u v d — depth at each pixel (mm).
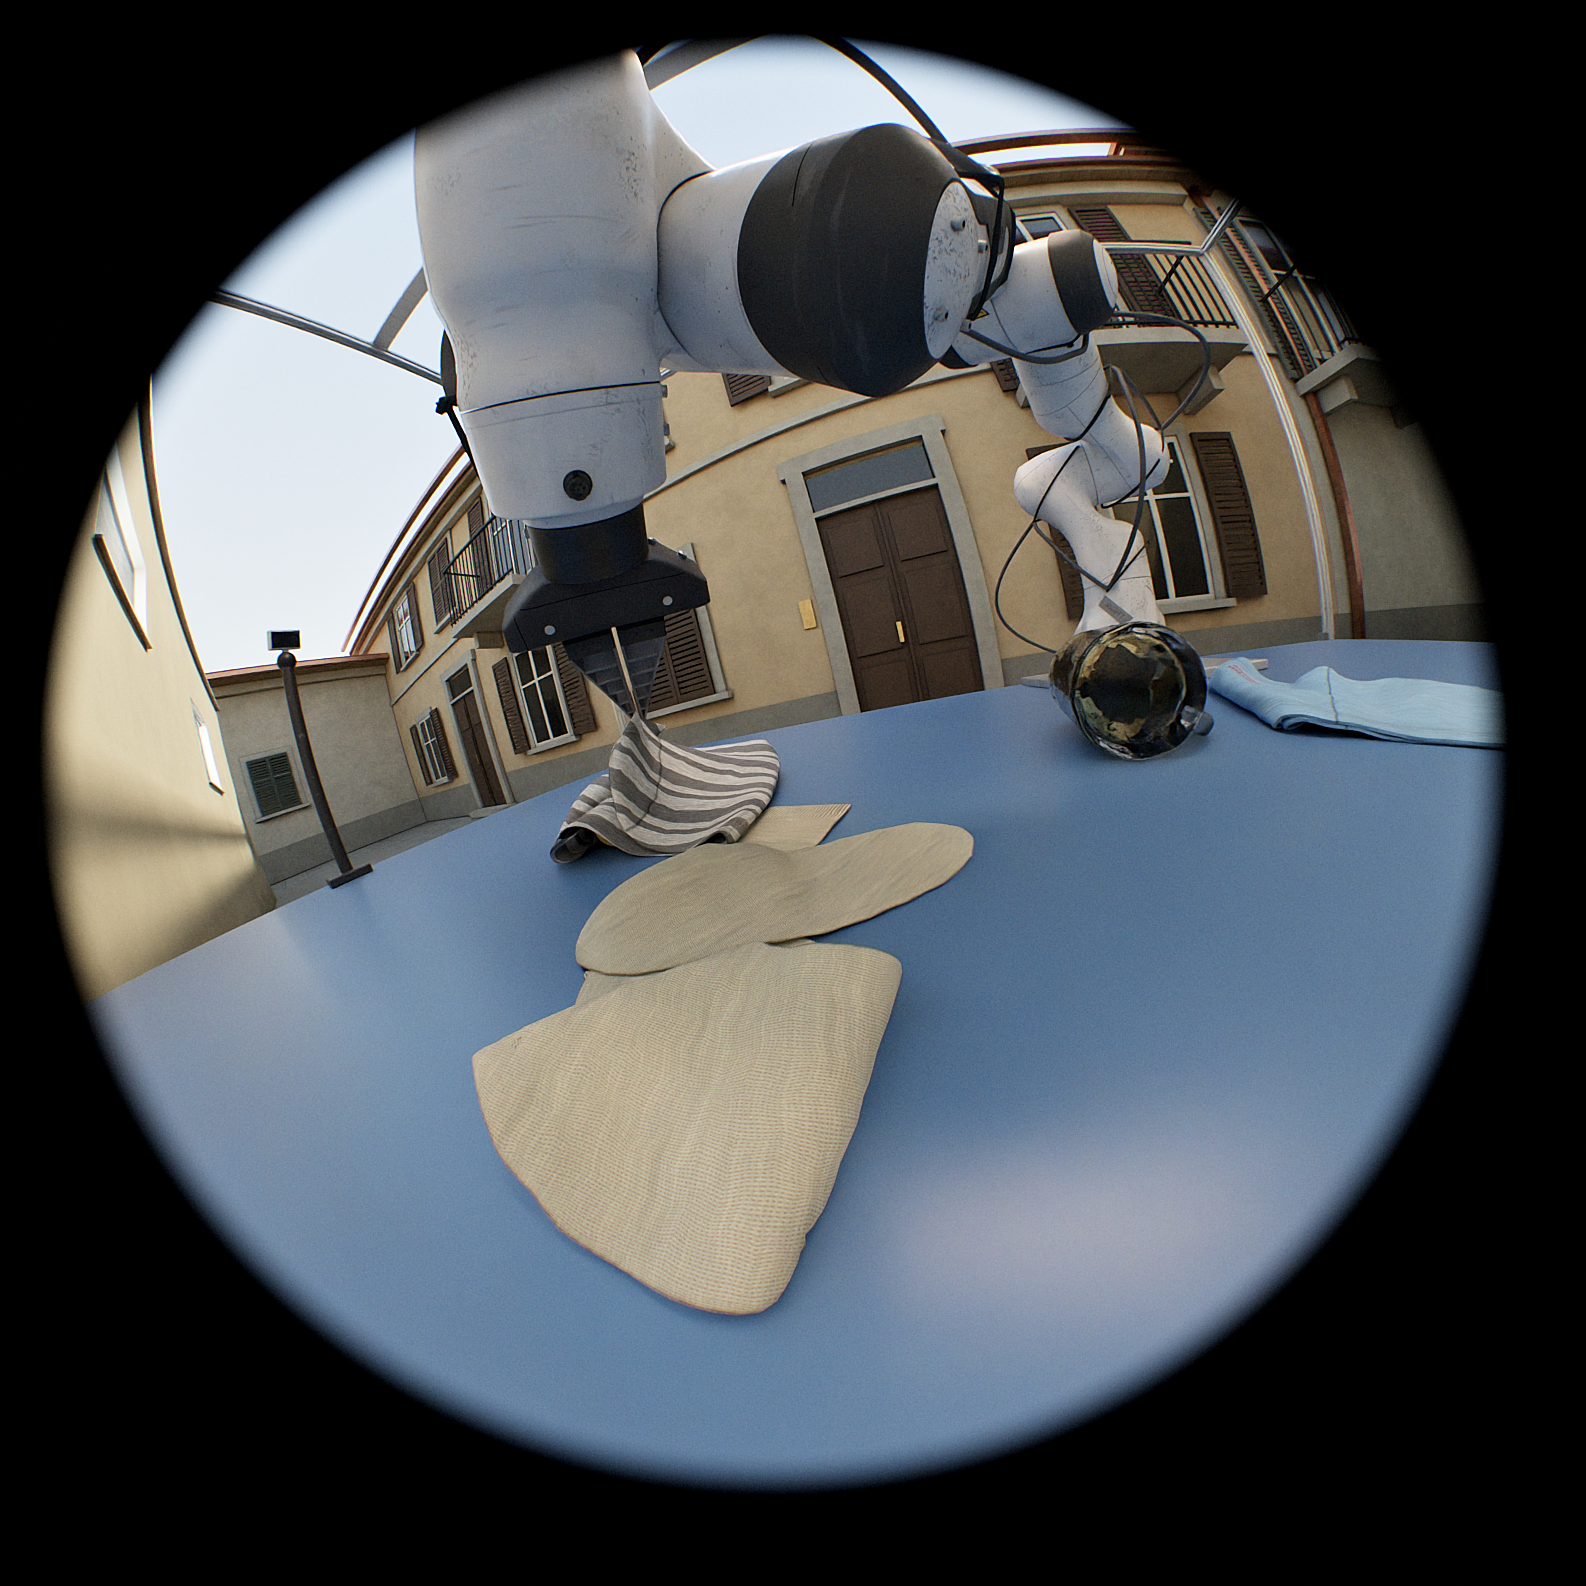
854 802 234
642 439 115
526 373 74
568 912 164
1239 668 216
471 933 154
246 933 176
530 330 64
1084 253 105
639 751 267
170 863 500
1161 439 279
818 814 221
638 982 74
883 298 65
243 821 2616
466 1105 59
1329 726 94
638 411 105
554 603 166
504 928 156
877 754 351
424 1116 53
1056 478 397
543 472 102
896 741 391
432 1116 54
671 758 295
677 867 140
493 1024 90
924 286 61
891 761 312
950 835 152
